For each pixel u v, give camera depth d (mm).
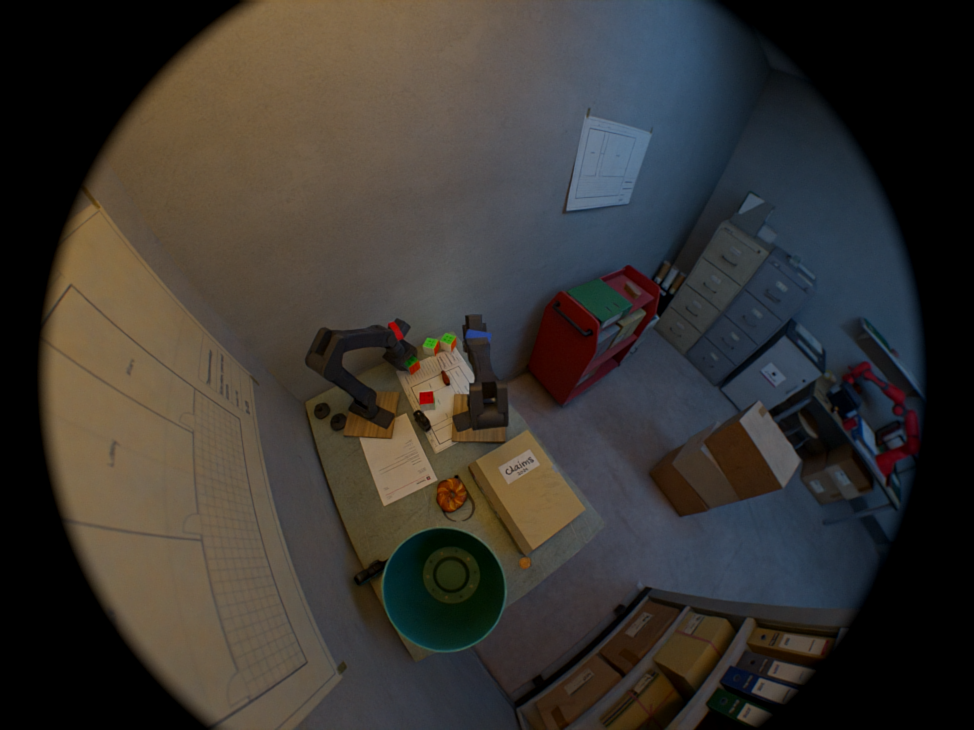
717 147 1271
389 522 777
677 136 1013
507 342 1696
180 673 99
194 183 329
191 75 184
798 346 1360
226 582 240
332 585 506
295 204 517
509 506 762
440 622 555
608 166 977
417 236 808
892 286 755
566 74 566
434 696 492
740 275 1592
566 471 1751
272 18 192
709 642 593
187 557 203
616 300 1382
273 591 319
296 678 226
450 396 1058
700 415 2025
